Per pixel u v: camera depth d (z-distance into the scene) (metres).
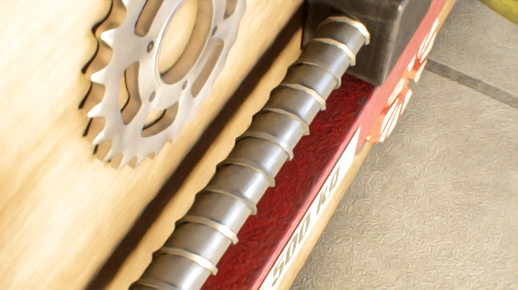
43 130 0.150
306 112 0.240
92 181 0.180
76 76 0.153
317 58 0.250
